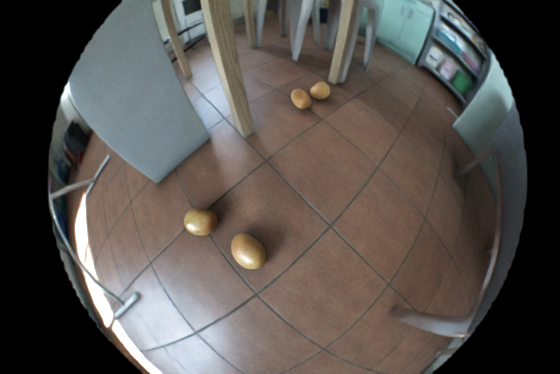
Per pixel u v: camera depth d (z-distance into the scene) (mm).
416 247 335
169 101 279
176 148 391
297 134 487
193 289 291
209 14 139
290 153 457
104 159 461
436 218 367
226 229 365
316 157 453
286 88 593
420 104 632
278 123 506
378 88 640
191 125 383
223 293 296
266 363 203
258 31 718
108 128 168
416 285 283
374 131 506
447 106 708
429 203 391
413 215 377
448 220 360
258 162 443
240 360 202
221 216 378
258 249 300
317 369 189
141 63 153
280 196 403
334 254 343
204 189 407
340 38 417
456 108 746
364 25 1013
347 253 343
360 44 988
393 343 199
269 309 285
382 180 425
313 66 691
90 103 85
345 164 445
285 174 429
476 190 407
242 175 426
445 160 472
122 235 321
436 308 220
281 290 307
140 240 327
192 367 143
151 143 307
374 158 457
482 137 373
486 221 320
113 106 153
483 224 318
